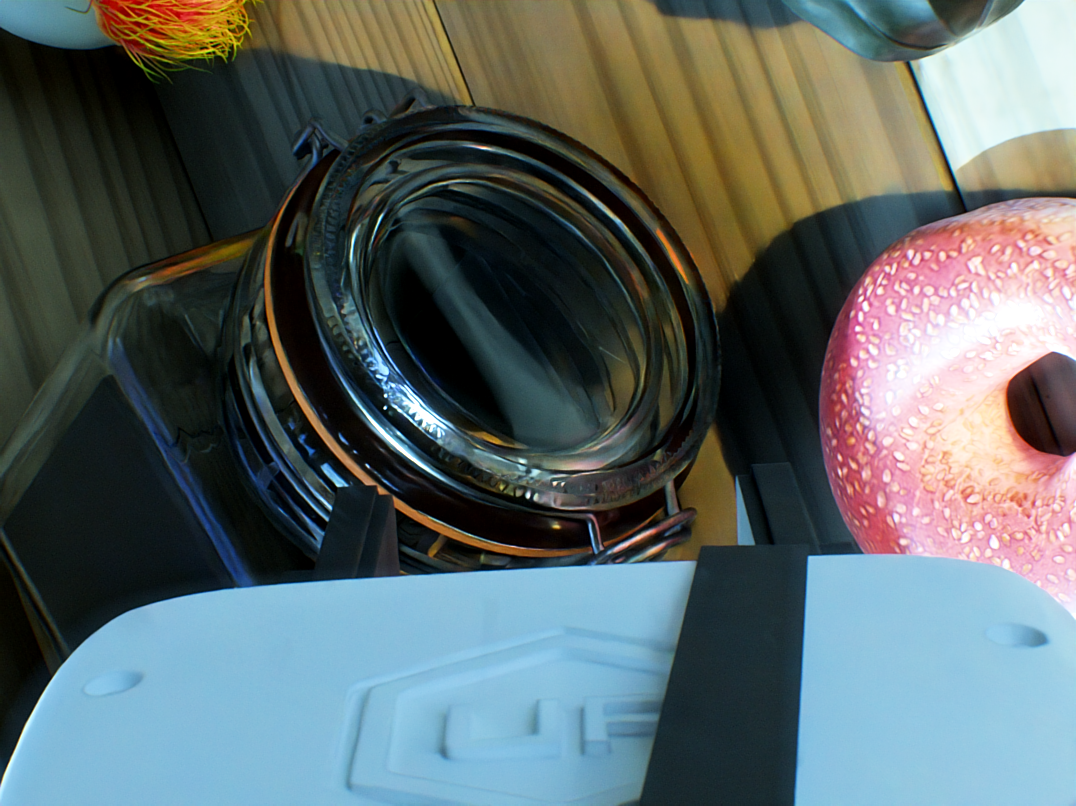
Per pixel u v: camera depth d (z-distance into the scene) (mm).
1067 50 395
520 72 500
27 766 195
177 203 606
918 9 365
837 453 426
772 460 477
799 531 271
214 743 192
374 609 219
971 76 412
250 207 590
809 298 457
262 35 565
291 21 555
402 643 210
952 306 400
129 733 197
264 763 187
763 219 460
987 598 215
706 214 471
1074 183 402
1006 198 414
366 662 206
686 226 476
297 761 186
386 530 288
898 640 205
